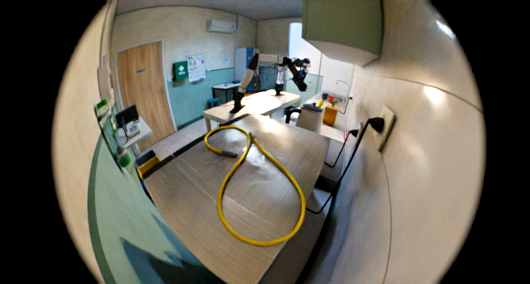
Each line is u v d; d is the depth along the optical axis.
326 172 0.580
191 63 2.226
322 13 0.287
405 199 0.086
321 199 0.528
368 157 0.280
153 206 0.810
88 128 0.141
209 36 2.240
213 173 0.270
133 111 0.899
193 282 0.259
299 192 0.237
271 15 2.606
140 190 0.700
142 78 1.461
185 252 0.574
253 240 0.162
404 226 0.066
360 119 0.526
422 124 0.082
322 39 0.351
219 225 0.180
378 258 0.075
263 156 0.326
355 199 0.261
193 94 2.664
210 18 1.946
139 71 1.338
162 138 2.325
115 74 0.901
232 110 1.014
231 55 3.089
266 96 1.434
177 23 1.427
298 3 1.683
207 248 0.145
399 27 0.094
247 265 0.133
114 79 0.930
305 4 0.290
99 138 0.240
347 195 0.343
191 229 0.164
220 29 2.249
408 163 0.102
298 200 0.228
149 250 0.210
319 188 0.619
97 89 0.249
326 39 0.344
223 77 3.223
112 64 0.749
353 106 0.945
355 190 0.290
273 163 0.307
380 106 0.265
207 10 1.736
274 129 0.440
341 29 0.293
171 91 2.147
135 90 1.430
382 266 0.060
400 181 0.110
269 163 0.305
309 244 0.369
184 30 1.662
